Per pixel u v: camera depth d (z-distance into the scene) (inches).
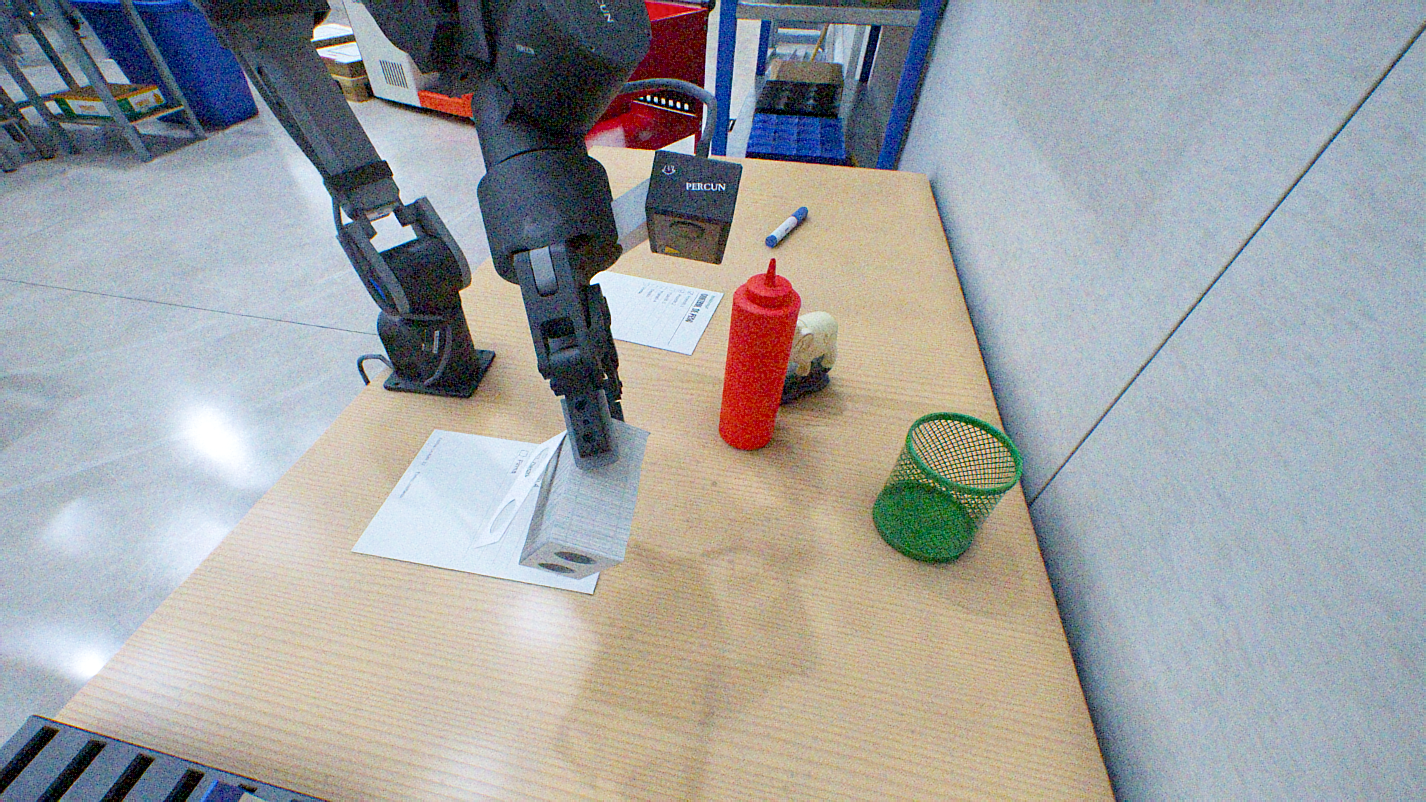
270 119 145.94
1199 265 14.00
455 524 18.51
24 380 69.64
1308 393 10.71
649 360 25.05
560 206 10.80
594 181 11.32
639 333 26.44
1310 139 11.55
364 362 72.74
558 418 22.30
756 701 14.63
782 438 21.59
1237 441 12.08
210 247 95.09
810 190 39.10
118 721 14.17
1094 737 14.07
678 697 14.69
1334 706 9.38
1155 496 14.18
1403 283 9.41
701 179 10.86
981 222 29.86
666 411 22.64
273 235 98.47
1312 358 10.74
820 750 13.82
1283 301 11.55
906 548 17.59
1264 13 13.28
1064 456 18.50
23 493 56.89
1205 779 11.51
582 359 9.52
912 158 49.83
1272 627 10.65
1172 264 14.96
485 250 95.05
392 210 20.34
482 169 121.73
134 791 11.76
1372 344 9.73
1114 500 15.69
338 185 18.28
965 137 35.20
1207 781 11.45
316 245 95.89
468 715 14.34
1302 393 10.82
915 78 50.19
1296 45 12.26
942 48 45.40
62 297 83.45
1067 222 20.84
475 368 23.80
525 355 25.25
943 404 23.07
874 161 65.33
